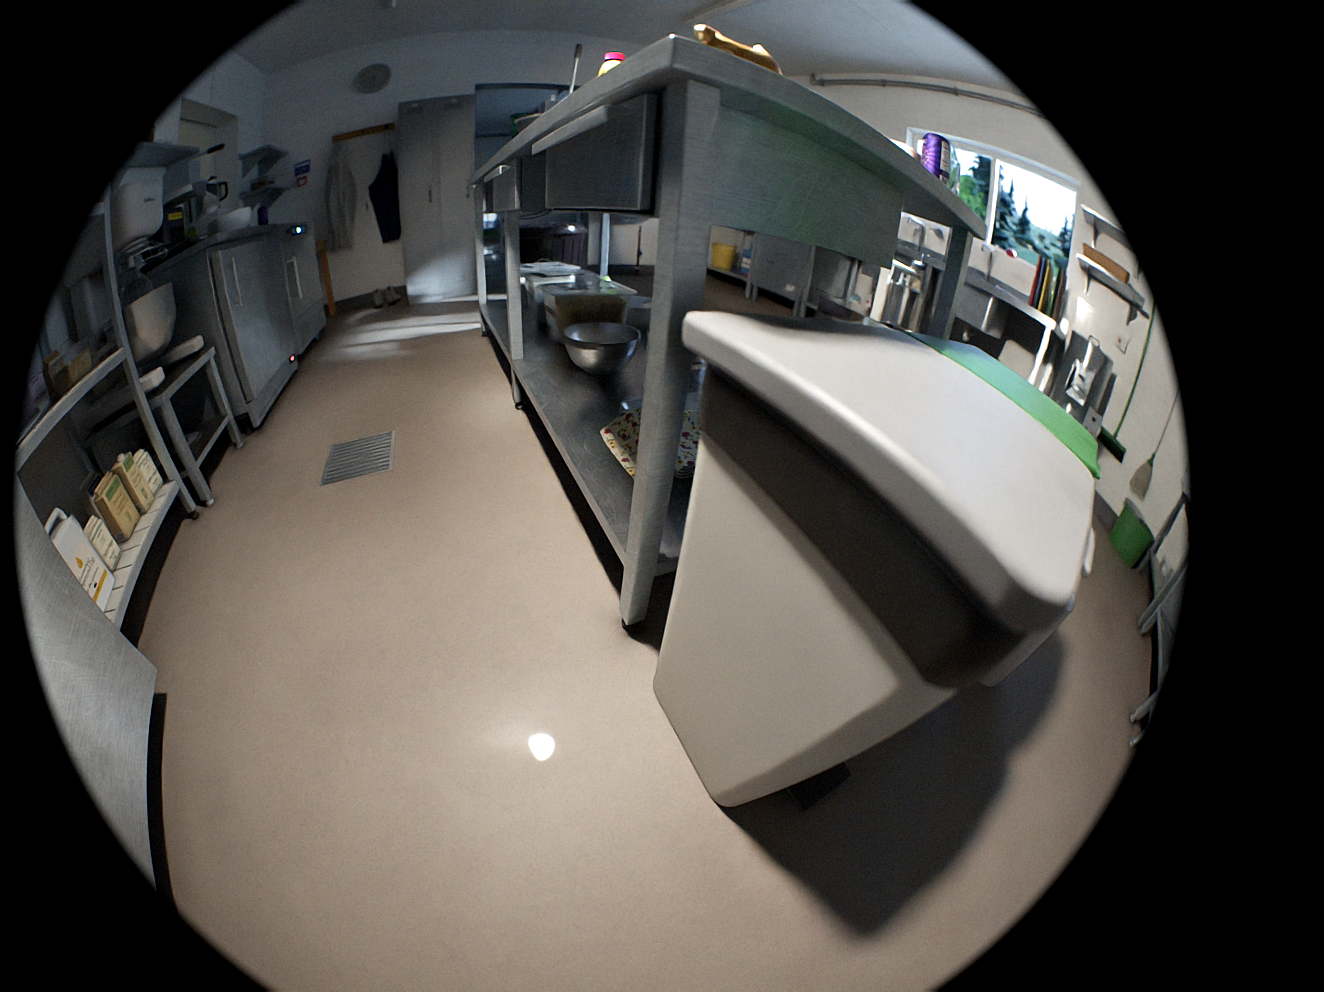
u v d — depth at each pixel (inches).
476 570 35.11
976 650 5.55
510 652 29.26
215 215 36.43
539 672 28.15
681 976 11.48
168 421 29.76
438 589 33.22
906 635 7.27
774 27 50.69
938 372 12.21
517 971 11.60
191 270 30.73
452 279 113.57
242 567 32.29
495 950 12.64
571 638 30.52
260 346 50.70
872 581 8.14
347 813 17.95
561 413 40.74
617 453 35.34
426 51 63.66
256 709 21.78
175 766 14.76
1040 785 14.19
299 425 54.60
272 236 52.43
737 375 11.17
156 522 27.29
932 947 7.63
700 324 12.25
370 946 10.74
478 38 66.22
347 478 44.36
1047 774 14.61
